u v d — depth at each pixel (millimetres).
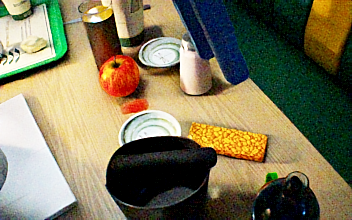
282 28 1148
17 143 526
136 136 524
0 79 645
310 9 1000
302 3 1003
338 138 850
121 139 504
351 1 836
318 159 476
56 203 445
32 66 658
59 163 509
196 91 576
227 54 225
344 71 936
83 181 483
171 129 524
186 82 569
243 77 234
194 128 518
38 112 591
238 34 1206
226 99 576
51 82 647
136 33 678
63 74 661
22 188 466
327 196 434
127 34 671
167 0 834
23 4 798
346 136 853
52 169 486
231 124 537
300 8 1017
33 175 480
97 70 660
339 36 906
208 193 455
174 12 789
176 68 643
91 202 458
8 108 587
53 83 644
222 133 507
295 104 945
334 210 419
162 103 581
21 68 657
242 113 551
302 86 997
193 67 542
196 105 572
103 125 557
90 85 630
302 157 481
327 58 985
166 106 576
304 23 1035
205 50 300
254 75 1041
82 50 713
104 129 550
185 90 584
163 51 670
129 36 676
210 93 589
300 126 886
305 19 1025
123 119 563
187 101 580
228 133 506
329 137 854
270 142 506
